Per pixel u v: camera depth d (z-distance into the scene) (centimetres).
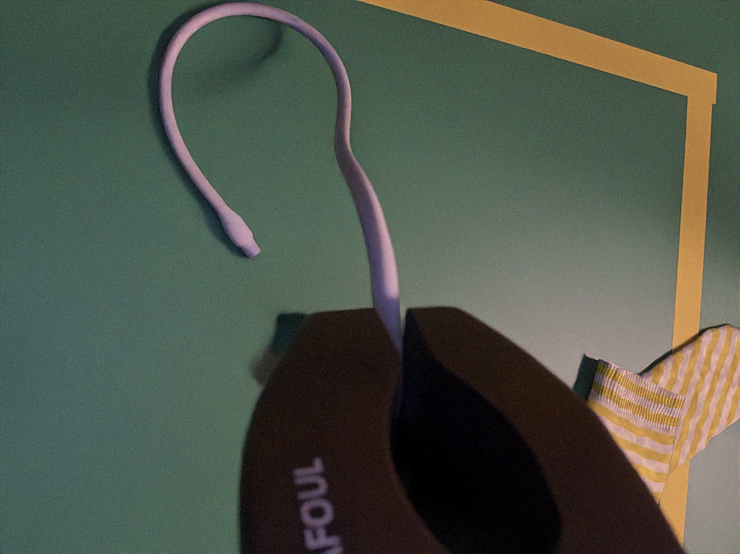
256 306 34.8
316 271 36.0
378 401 11.5
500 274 40.1
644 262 44.2
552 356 41.3
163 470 32.8
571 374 41.7
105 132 32.4
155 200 33.1
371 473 10.0
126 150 32.7
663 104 45.4
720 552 45.8
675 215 45.4
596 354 42.5
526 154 41.1
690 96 46.3
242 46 35.0
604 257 43.0
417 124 38.5
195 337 33.6
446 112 39.2
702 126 46.6
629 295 43.6
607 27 43.9
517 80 41.1
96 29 32.4
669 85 45.6
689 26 46.6
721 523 45.9
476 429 12.4
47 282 31.2
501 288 40.1
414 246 38.2
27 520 30.5
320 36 34.3
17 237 30.8
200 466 33.4
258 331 34.7
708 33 47.2
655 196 44.8
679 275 45.2
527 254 40.9
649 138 44.8
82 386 31.6
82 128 32.0
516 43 41.2
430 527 15.1
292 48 36.0
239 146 34.7
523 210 40.9
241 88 34.9
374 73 37.7
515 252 40.6
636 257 44.0
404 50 38.4
